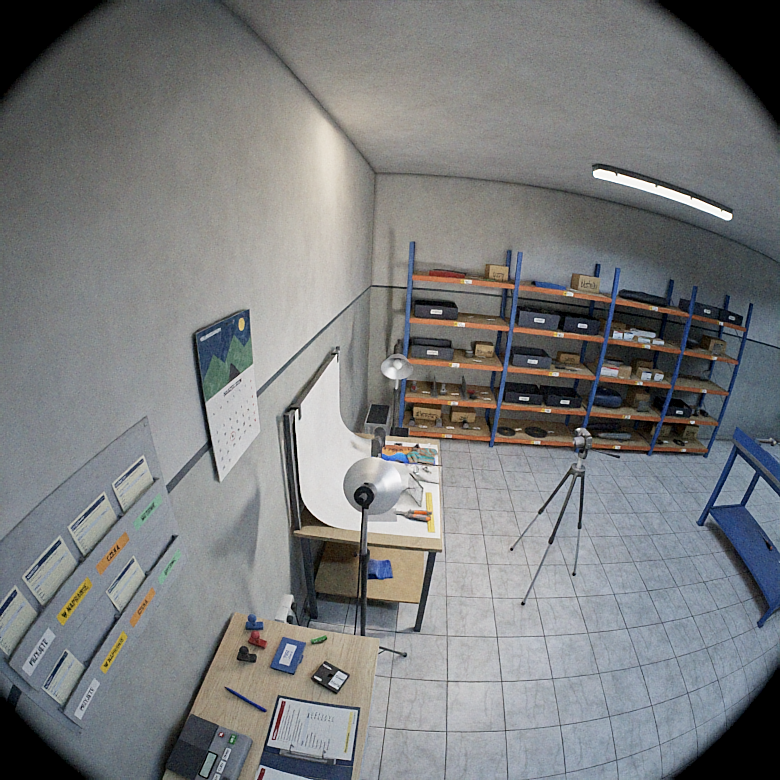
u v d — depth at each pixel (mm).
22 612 316
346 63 1028
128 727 475
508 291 3726
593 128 1353
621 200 2992
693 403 3904
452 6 619
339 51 930
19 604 316
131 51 378
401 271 3779
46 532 404
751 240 2543
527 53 815
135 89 439
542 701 1459
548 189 3247
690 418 3527
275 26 727
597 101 1041
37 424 401
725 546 2274
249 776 563
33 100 238
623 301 3115
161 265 664
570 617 1954
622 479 3322
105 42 305
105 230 490
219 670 842
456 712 1456
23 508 365
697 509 2785
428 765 1189
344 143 2031
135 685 547
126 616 551
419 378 4226
